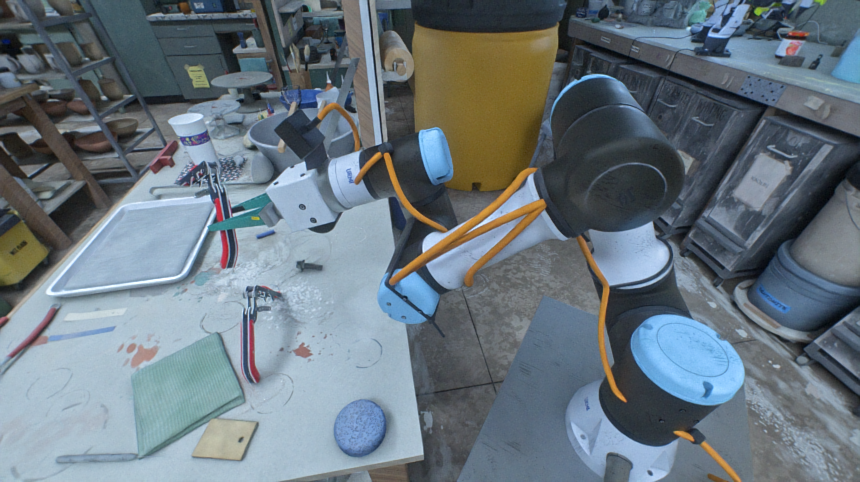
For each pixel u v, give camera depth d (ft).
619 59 7.357
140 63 12.274
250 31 12.002
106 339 1.978
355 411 1.557
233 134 4.252
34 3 6.652
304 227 1.406
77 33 10.892
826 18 5.916
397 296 1.079
